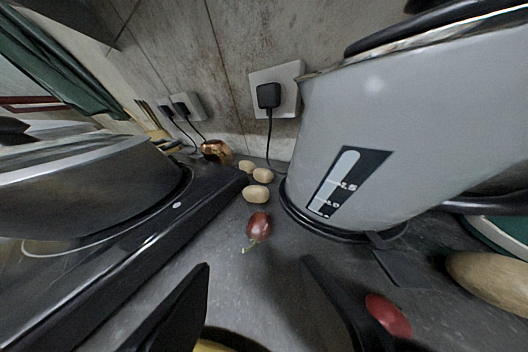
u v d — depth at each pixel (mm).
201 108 306
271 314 97
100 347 92
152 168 144
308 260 58
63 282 89
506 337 78
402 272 87
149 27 214
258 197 175
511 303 74
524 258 100
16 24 376
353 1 106
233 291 111
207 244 152
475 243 122
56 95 480
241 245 146
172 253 134
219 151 296
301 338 86
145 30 222
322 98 71
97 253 105
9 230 87
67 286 86
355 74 52
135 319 103
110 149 108
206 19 166
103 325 102
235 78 211
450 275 100
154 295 115
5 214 79
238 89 225
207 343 81
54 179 84
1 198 74
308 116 90
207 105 297
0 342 67
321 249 133
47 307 77
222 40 176
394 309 82
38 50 393
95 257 102
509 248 105
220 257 137
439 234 133
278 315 96
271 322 93
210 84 246
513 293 74
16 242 125
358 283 107
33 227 92
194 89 277
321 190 101
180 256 143
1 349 65
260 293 108
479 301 91
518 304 73
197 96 290
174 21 187
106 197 110
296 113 189
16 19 368
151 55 261
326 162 84
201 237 161
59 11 222
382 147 57
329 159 81
